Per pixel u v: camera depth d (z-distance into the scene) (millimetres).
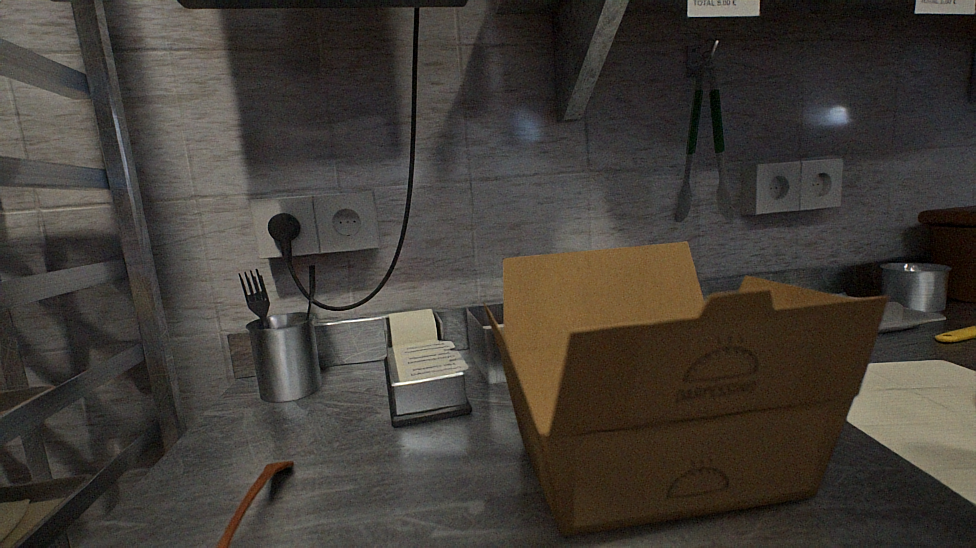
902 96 846
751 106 797
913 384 512
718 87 781
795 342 283
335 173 695
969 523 309
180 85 642
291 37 657
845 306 275
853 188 859
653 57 753
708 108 784
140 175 650
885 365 567
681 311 474
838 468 377
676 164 789
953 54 852
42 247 643
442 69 699
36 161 477
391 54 683
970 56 859
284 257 647
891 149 860
